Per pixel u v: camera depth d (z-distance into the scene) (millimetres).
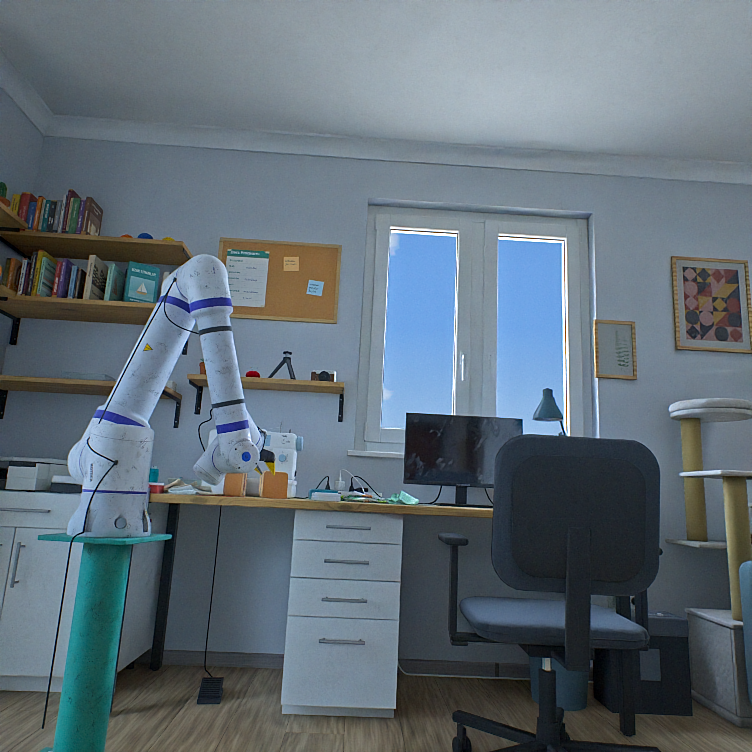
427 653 2654
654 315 3019
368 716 2085
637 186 3159
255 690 2309
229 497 2105
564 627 1540
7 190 2784
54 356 2842
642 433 2895
